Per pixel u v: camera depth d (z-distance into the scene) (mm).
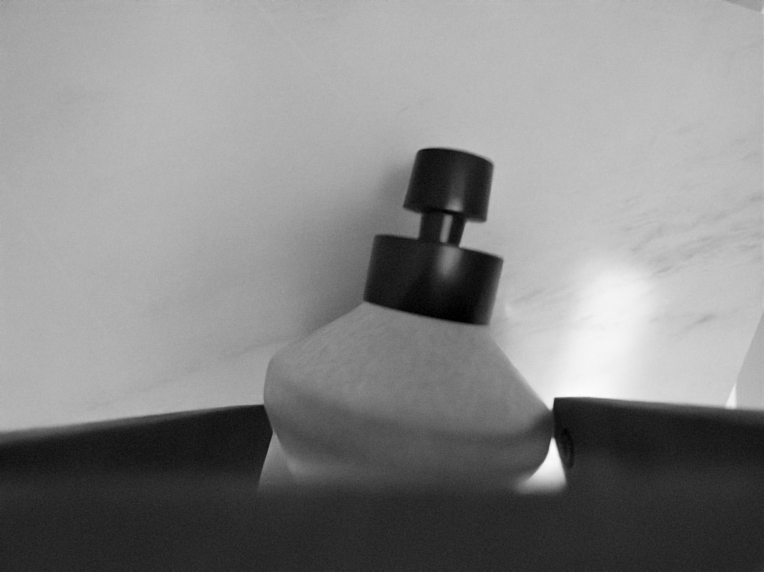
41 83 161
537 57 153
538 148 155
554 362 157
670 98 152
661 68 152
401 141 156
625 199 154
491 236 156
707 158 152
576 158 154
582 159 154
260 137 158
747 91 151
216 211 160
